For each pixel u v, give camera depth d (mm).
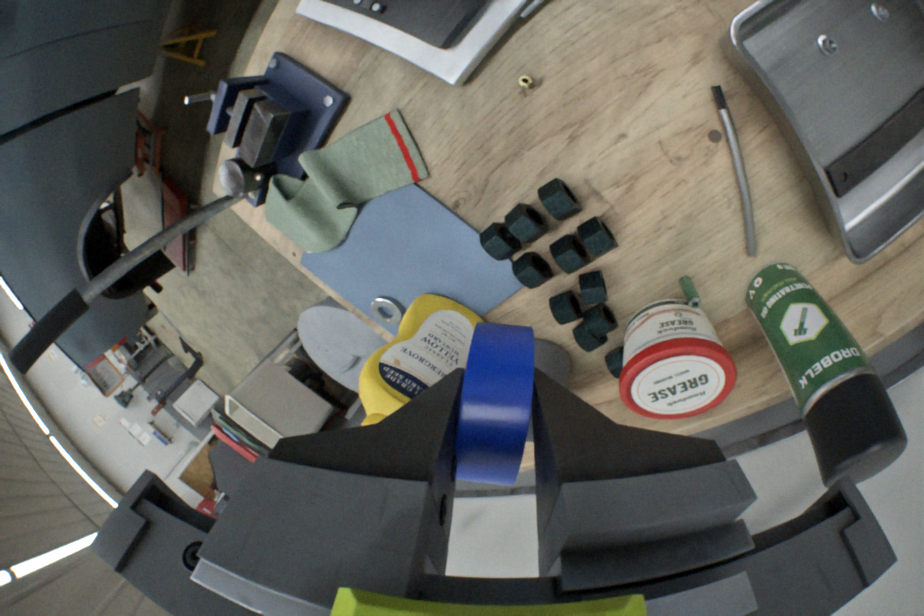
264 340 2568
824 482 87
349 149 260
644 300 277
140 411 4140
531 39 165
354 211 303
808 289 159
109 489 2745
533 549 291
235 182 259
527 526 327
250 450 2037
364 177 276
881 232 109
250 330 2554
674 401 240
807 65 87
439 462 61
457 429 86
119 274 182
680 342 208
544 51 169
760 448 189
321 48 200
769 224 185
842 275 170
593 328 281
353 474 52
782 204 170
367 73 212
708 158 178
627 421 328
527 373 89
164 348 4713
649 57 146
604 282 275
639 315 274
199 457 6244
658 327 238
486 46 167
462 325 324
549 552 51
